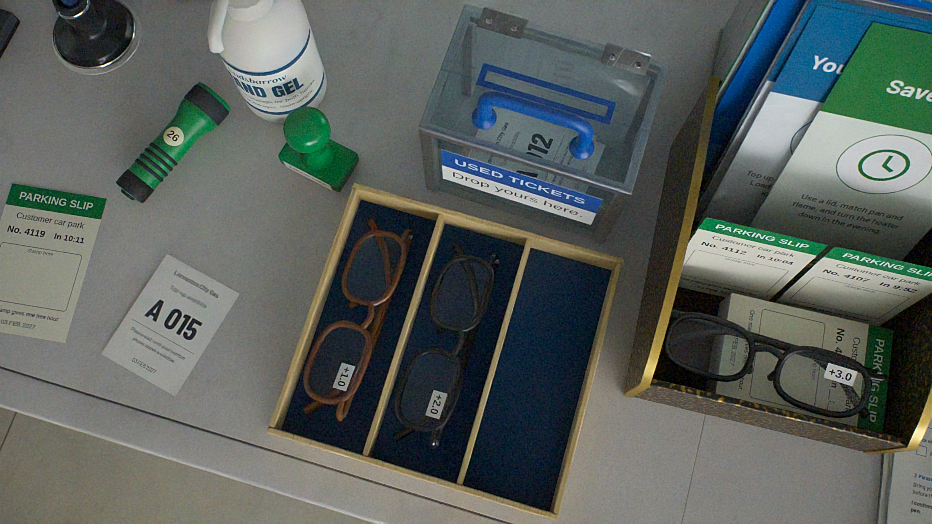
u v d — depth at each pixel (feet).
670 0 2.135
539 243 1.901
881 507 1.806
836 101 1.506
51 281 1.938
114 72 2.079
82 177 2.007
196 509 4.301
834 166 1.633
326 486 1.824
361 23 2.116
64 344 1.903
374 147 2.029
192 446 1.845
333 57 2.091
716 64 2.034
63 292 1.931
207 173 2.011
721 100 1.695
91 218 1.978
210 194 1.997
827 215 1.748
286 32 1.736
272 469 1.833
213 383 1.881
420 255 1.943
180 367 1.887
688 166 1.719
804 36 1.417
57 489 4.325
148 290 1.933
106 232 1.972
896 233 1.746
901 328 1.797
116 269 1.949
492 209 1.989
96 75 2.077
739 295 1.821
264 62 1.757
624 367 1.892
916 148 1.553
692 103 2.061
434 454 1.826
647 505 1.815
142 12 2.123
